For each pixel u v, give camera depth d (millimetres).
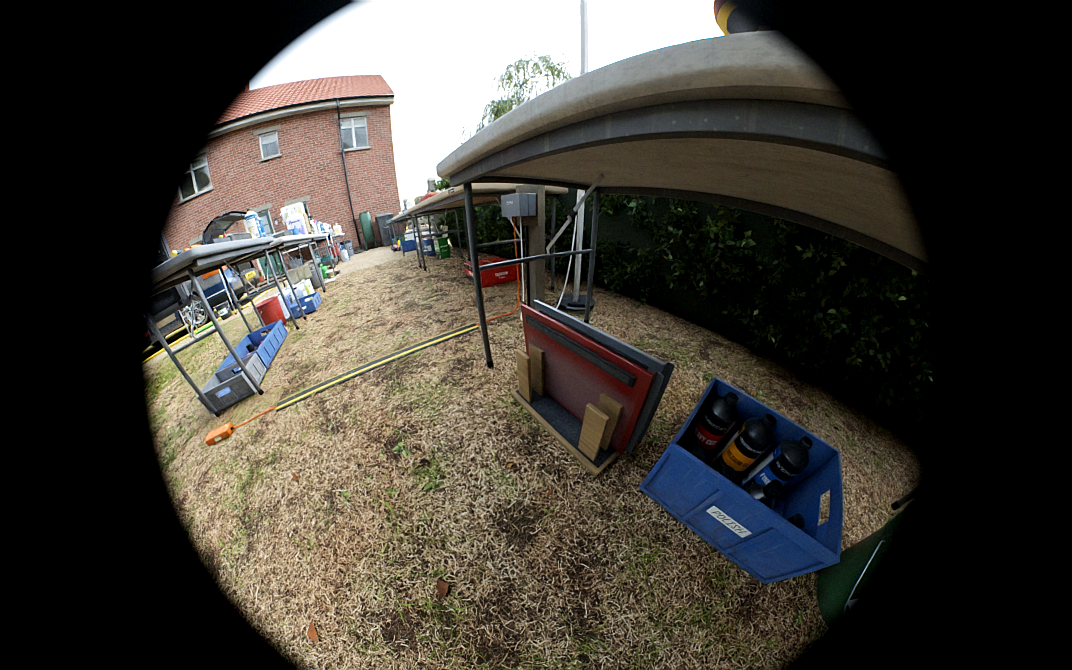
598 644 229
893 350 378
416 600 279
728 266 897
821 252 563
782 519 214
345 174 4487
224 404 560
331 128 3487
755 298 830
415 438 624
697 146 217
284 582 209
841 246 480
